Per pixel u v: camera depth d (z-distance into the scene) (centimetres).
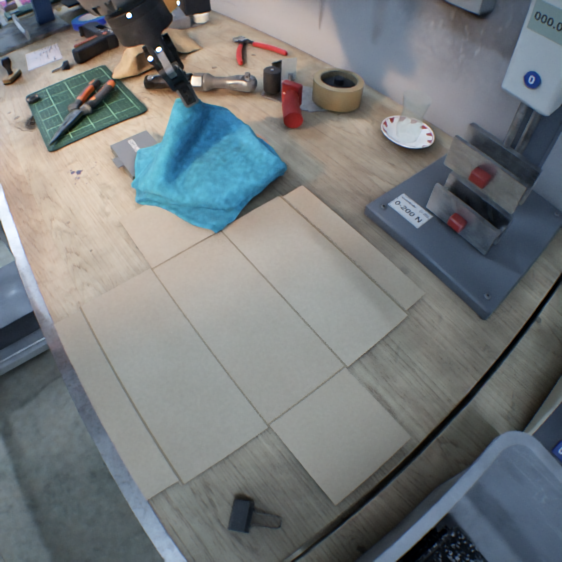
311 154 68.9
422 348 46.3
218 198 56.8
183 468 38.7
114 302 51.6
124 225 59.6
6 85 94.7
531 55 34.3
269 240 57.0
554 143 50.2
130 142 70.6
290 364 45.9
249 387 44.4
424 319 48.7
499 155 45.6
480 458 25.6
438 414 41.1
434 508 23.8
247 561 33.1
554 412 34.3
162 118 77.7
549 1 29.3
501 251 52.2
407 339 47.1
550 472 24.1
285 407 42.8
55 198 65.0
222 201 56.8
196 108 56.7
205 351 47.3
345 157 68.3
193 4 39.8
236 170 58.6
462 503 34.4
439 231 54.9
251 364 46.1
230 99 81.0
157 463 38.9
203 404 43.2
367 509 35.5
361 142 70.9
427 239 54.0
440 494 30.3
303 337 48.0
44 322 50.4
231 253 56.1
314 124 74.5
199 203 57.8
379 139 71.4
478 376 43.3
